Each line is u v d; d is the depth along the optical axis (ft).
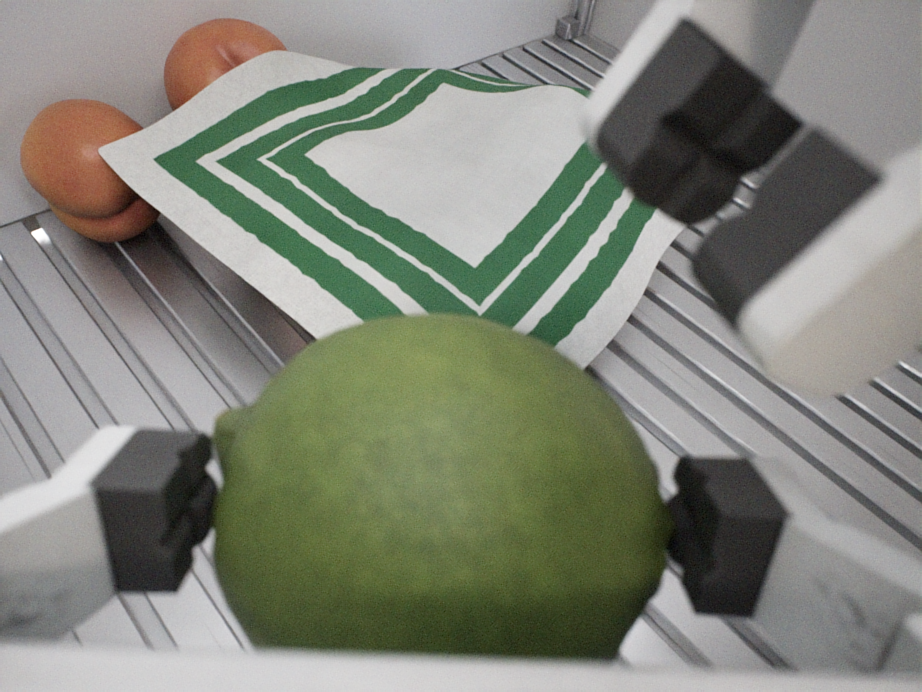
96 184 1.273
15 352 1.262
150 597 1.010
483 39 2.151
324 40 1.734
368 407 0.258
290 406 0.272
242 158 1.304
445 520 0.240
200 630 0.989
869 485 1.296
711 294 0.206
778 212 0.187
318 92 1.472
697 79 0.223
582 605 0.257
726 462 0.310
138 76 1.461
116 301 1.369
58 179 1.255
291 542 0.254
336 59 1.799
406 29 1.901
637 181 0.247
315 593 0.250
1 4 1.206
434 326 0.298
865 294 0.171
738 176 0.266
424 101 1.516
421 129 1.453
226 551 0.278
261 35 1.396
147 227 1.437
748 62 0.254
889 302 0.177
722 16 0.240
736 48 0.248
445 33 2.017
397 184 1.286
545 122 1.298
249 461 0.274
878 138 1.877
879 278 0.168
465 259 1.161
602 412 0.288
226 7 1.497
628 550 0.272
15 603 0.244
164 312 1.416
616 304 1.217
